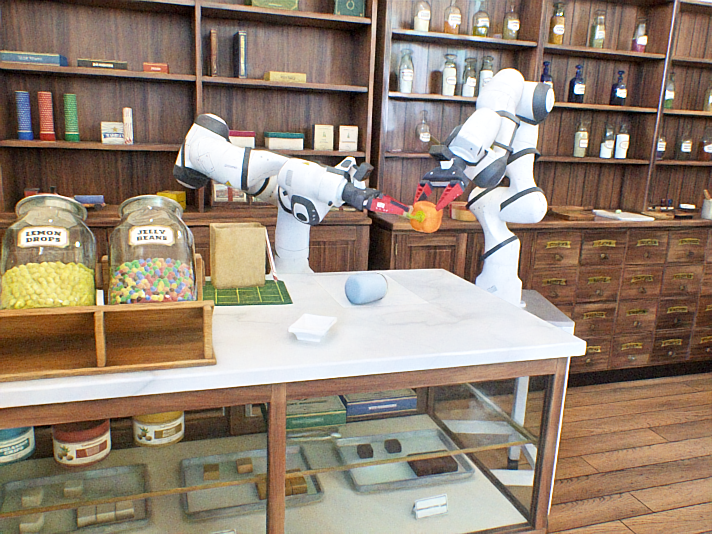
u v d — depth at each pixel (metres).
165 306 0.997
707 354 3.484
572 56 3.223
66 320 0.975
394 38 2.884
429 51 2.973
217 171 1.631
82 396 0.940
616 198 3.527
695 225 3.191
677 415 2.989
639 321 3.266
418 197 1.513
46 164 2.572
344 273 1.708
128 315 0.997
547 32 3.145
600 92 3.327
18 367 0.953
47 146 2.351
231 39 2.684
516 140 1.937
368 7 2.649
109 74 2.360
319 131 2.730
